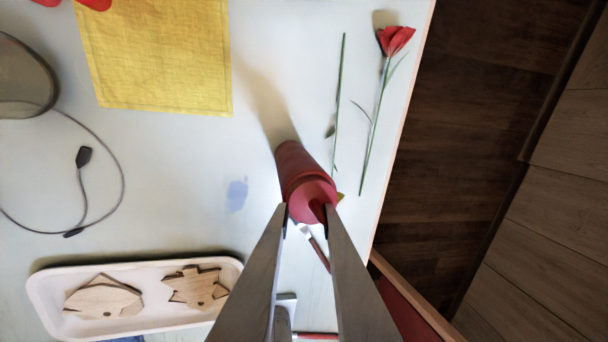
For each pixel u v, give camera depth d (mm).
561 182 1237
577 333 1158
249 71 290
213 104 294
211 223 361
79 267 319
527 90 1271
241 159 332
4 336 358
